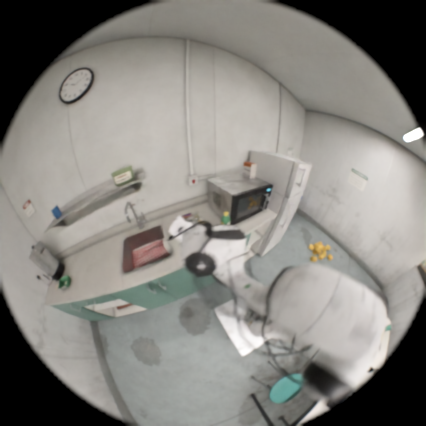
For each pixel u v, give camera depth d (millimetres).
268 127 1046
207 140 844
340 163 1081
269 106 844
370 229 699
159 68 236
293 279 105
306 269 104
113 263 571
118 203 716
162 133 628
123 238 772
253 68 420
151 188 832
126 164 608
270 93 712
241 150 1081
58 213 275
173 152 765
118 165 572
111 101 248
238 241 256
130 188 724
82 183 429
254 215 1010
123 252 671
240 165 1197
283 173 865
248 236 952
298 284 93
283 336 155
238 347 335
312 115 1069
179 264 632
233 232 262
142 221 859
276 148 1340
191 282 897
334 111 549
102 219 673
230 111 745
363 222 867
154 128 572
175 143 729
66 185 321
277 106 877
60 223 333
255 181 939
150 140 613
